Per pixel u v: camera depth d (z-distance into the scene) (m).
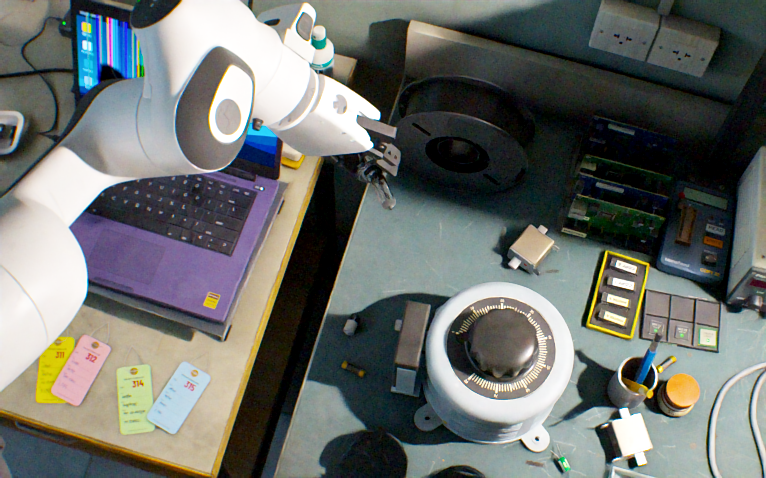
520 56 1.480
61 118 1.474
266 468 2.040
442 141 1.394
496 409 1.236
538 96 1.554
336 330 1.377
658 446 1.373
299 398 1.329
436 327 1.272
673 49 1.390
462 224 1.476
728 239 1.502
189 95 0.844
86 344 1.328
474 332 1.238
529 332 1.246
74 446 1.763
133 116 0.861
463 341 1.262
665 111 1.518
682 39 1.368
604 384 1.401
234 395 1.335
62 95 1.492
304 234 2.020
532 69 1.497
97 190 0.891
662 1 1.339
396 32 1.536
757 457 1.386
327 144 1.062
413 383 1.308
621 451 1.333
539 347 1.280
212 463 1.291
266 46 0.932
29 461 1.961
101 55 1.324
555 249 1.465
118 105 0.874
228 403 1.329
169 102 0.842
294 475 1.282
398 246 1.445
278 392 1.882
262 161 1.397
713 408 1.404
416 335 1.272
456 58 1.511
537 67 1.490
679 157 1.583
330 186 1.869
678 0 1.344
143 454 1.281
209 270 1.343
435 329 1.271
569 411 1.376
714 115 1.500
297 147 1.086
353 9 1.506
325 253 2.101
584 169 1.448
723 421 1.403
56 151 0.854
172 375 1.333
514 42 1.500
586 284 1.464
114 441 1.281
